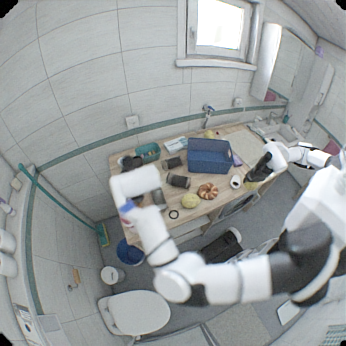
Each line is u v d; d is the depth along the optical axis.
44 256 0.505
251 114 1.257
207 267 0.267
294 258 0.164
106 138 0.858
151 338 0.750
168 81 0.742
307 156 0.509
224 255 1.196
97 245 1.334
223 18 0.515
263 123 1.351
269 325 0.731
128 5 0.306
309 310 0.641
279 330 0.638
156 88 0.750
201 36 0.611
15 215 0.437
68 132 0.690
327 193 0.216
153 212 0.322
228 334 0.758
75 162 0.864
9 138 0.447
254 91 0.969
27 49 0.210
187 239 1.384
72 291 0.561
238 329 0.781
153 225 0.307
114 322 0.627
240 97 1.038
